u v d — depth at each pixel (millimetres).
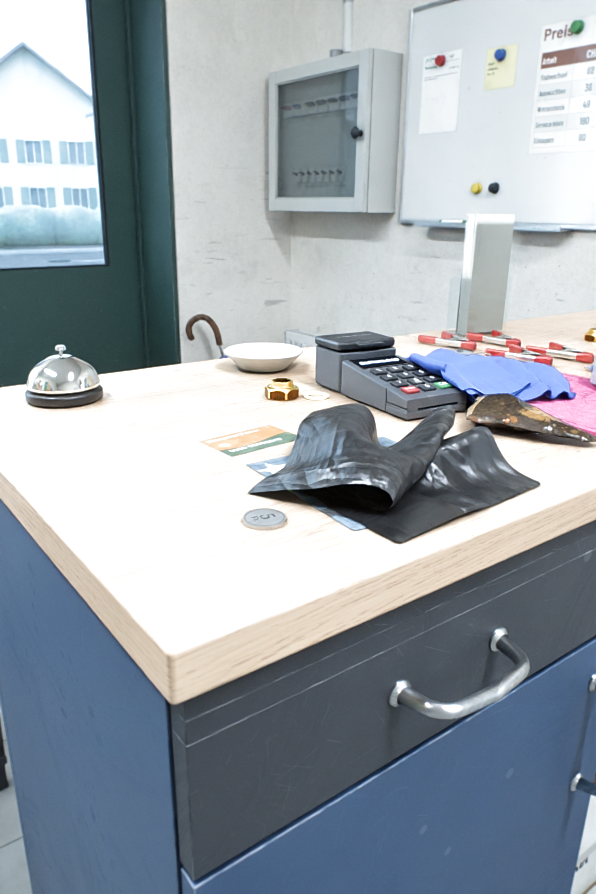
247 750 411
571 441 664
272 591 397
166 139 2284
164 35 2188
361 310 2440
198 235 2451
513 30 1759
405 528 469
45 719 674
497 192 1888
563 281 1793
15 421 704
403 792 530
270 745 422
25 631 671
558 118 1706
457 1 1874
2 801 1471
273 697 412
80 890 699
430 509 489
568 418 721
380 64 2034
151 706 409
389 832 534
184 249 2434
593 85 1621
